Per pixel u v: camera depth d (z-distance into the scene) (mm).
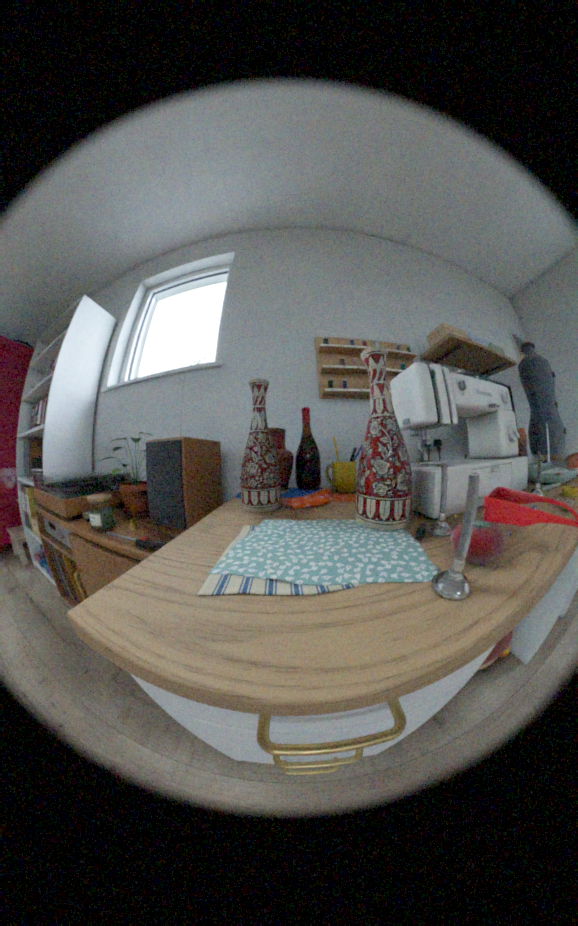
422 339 701
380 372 266
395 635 66
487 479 216
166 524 423
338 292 725
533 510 70
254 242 766
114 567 265
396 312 712
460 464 258
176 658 51
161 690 51
